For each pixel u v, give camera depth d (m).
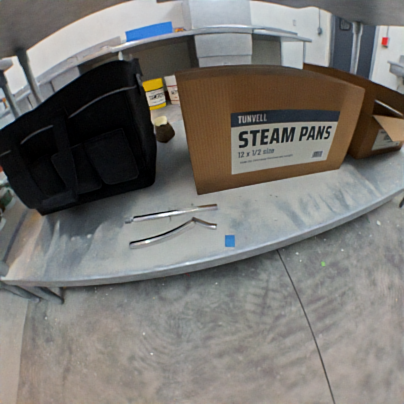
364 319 0.307
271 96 0.243
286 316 0.394
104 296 0.491
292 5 0.266
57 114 0.230
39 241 0.340
